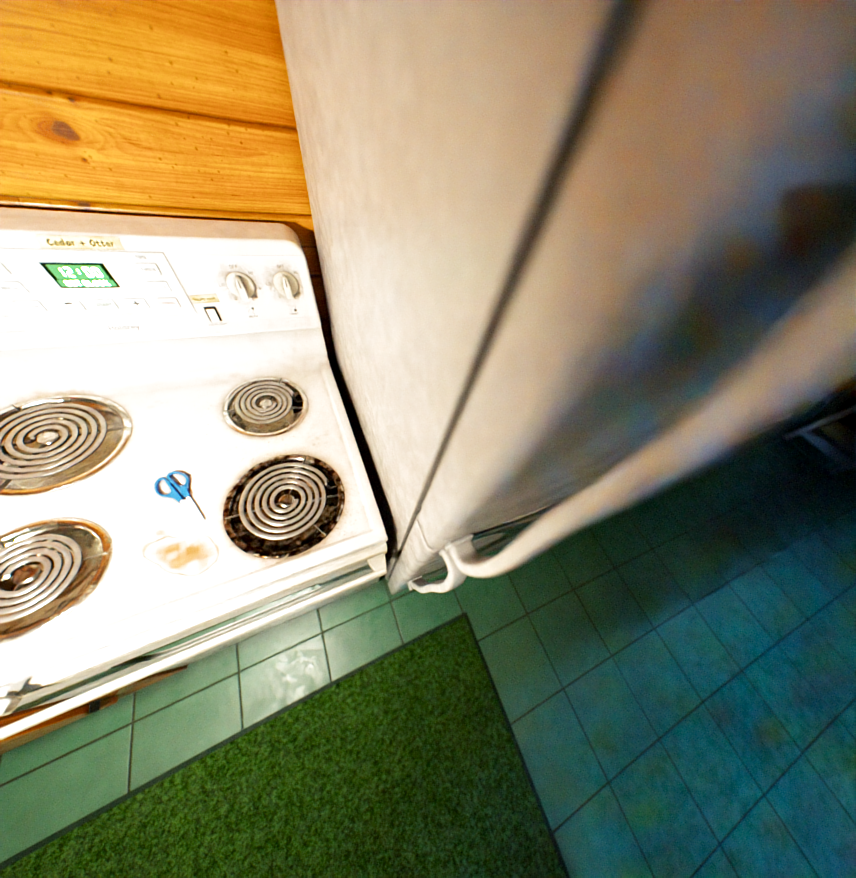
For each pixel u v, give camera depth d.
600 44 0.097
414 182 0.212
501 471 0.210
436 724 1.237
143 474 0.642
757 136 0.070
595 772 1.271
